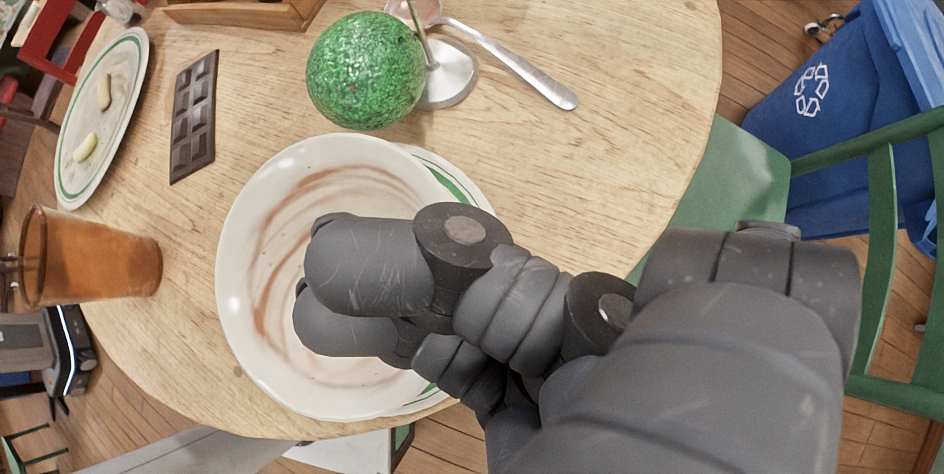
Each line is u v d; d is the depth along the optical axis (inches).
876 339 9.64
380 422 8.49
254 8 9.06
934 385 5.29
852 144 13.29
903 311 30.53
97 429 41.38
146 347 9.48
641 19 9.13
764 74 37.56
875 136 11.36
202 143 9.78
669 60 8.90
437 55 9.09
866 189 18.15
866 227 22.19
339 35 5.90
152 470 10.59
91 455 41.04
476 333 2.39
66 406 43.11
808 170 17.70
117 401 41.33
